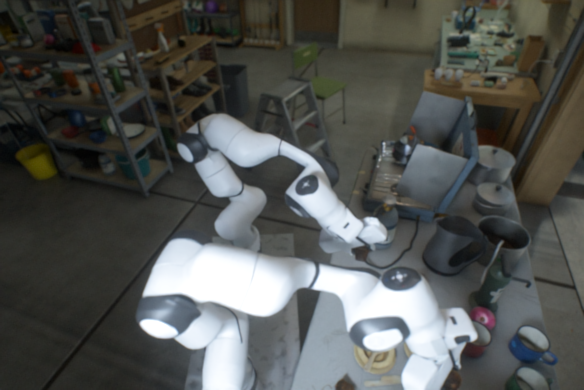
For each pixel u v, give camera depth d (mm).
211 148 1042
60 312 2089
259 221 2624
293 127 2596
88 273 2310
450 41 3174
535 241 2357
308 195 855
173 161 3311
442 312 683
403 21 5133
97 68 2197
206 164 1165
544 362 1021
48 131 3892
